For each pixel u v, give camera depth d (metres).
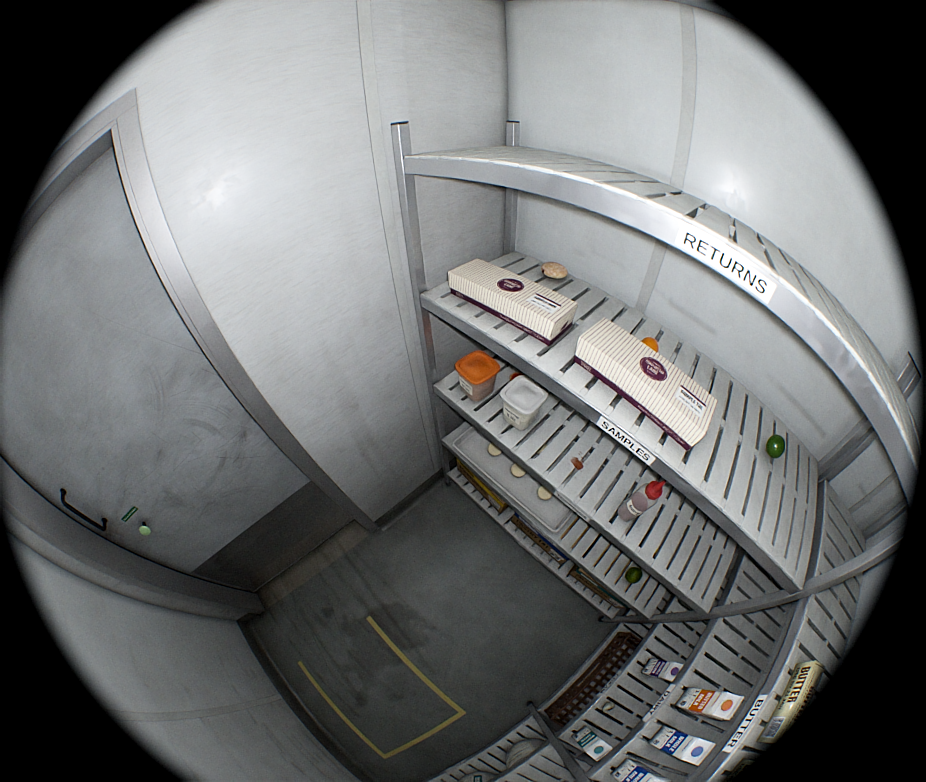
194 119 0.197
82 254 0.188
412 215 0.623
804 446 0.394
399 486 1.552
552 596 1.361
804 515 0.289
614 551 0.996
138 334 0.421
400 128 0.446
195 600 0.783
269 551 1.251
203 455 0.743
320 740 0.682
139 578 0.505
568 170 0.339
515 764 0.456
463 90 0.504
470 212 0.828
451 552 1.573
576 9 0.206
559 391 0.594
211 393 0.682
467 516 1.709
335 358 0.817
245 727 0.429
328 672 1.069
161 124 0.149
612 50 0.275
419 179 0.642
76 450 0.313
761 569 0.504
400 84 0.412
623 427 0.502
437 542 1.614
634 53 0.246
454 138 0.610
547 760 0.436
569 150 0.607
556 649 1.153
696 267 0.547
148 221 0.256
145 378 0.484
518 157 0.416
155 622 0.508
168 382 0.551
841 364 0.115
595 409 0.538
